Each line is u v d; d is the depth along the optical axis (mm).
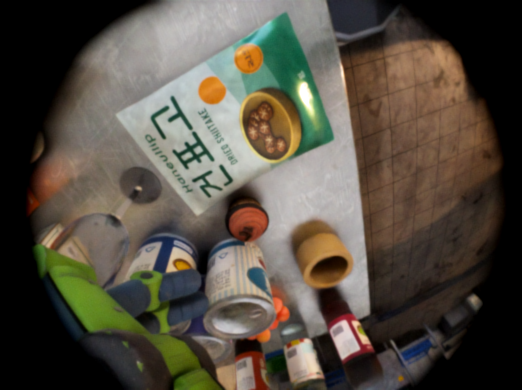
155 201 301
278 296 452
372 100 1127
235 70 204
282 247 386
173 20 203
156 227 321
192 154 238
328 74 260
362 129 1201
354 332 419
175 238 327
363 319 2293
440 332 3044
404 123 1226
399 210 1564
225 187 270
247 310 276
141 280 89
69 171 256
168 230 327
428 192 1536
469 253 2132
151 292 89
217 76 203
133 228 315
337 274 391
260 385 403
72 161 251
